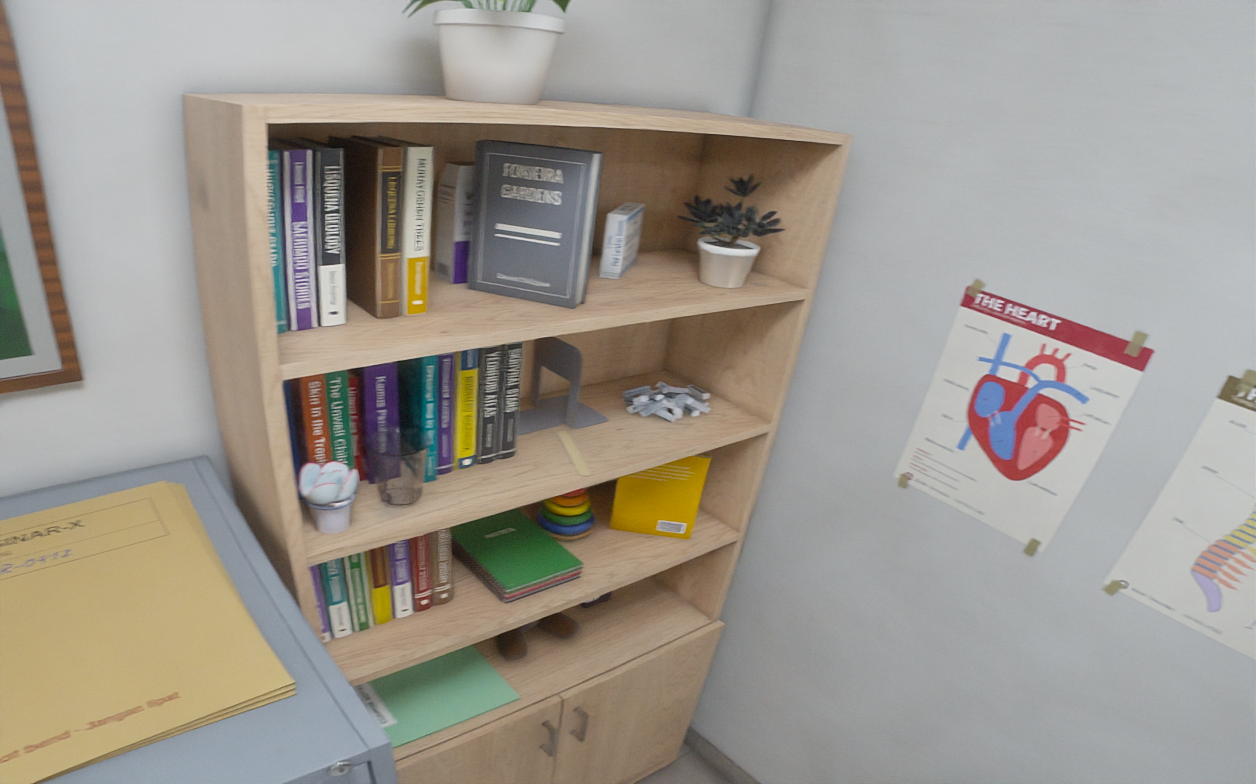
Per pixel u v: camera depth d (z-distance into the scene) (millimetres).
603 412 1305
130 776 531
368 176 795
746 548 1638
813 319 1351
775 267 1235
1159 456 935
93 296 822
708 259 1127
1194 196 822
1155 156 843
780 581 1581
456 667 1385
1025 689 1170
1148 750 1016
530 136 1074
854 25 1113
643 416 1303
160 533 826
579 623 1552
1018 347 1064
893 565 1341
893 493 1307
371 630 1104
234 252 692
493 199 936
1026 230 1008
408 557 1089
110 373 880
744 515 1442
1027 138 965
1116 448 981
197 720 590
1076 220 947
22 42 653
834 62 1164
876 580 1379
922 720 1359
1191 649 943
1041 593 1118
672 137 1236
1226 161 783
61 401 854
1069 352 1004
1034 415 1069
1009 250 1036
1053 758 1148
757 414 1352
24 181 700
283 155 704
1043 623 1124
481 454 1089
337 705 639
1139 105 839
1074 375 1006
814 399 1396
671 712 1690
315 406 869
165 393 940
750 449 1387
